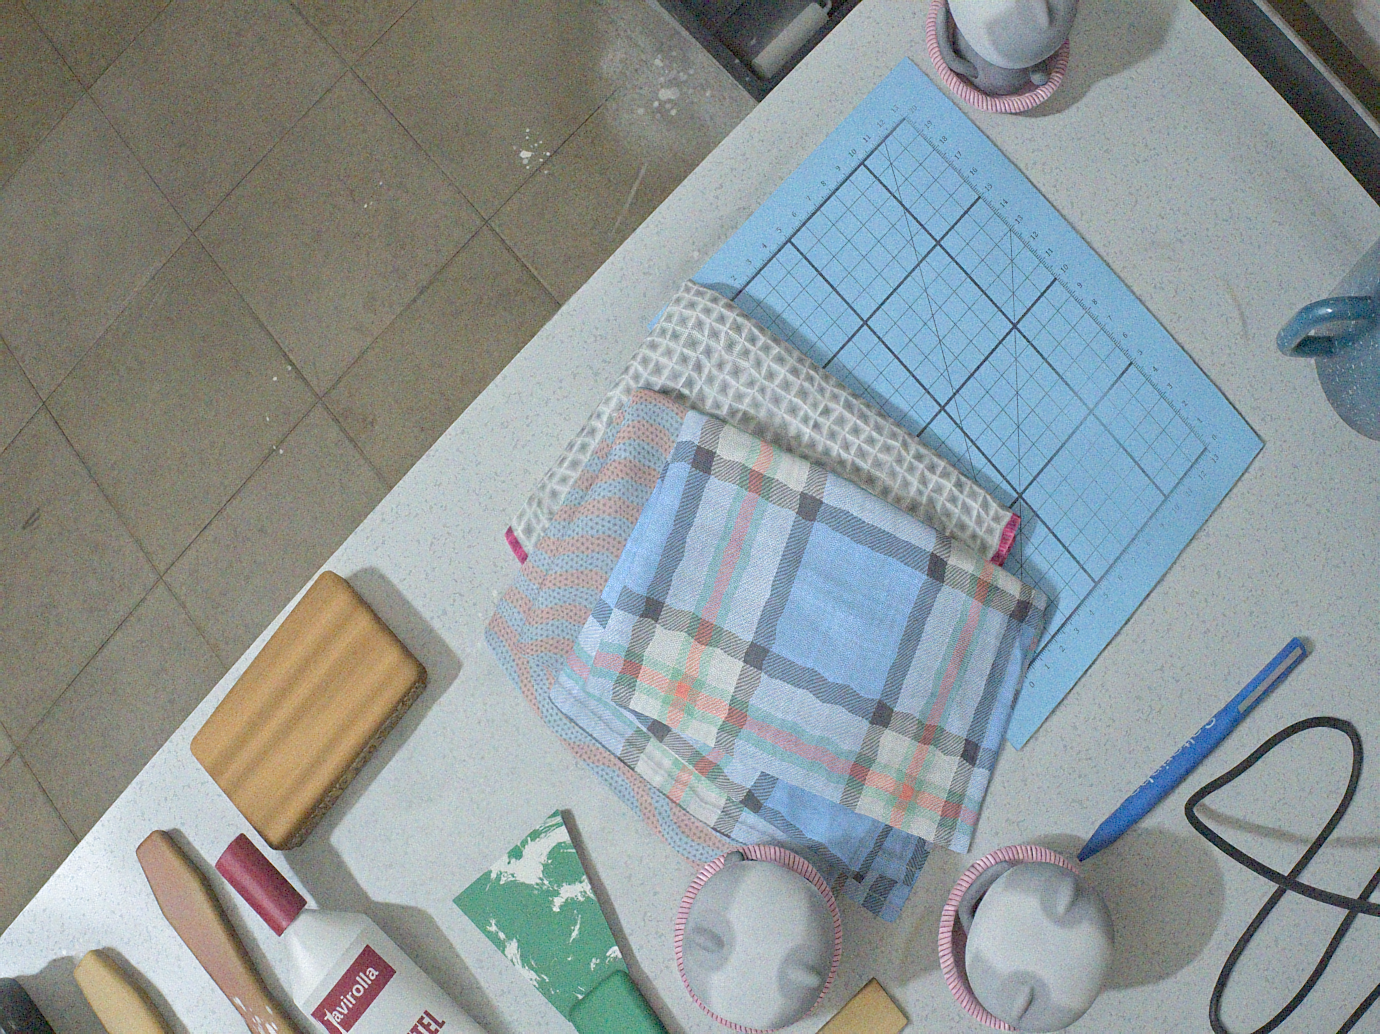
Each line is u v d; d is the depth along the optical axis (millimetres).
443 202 1527
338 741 601
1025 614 600
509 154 1531
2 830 1440
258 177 1548
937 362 635
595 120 1531
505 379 650
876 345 638
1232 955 580
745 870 531
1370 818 589
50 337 1534
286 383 1503
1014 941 511
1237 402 626
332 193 1538
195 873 610
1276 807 594
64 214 1560
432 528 641
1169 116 652
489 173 1529
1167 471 620
